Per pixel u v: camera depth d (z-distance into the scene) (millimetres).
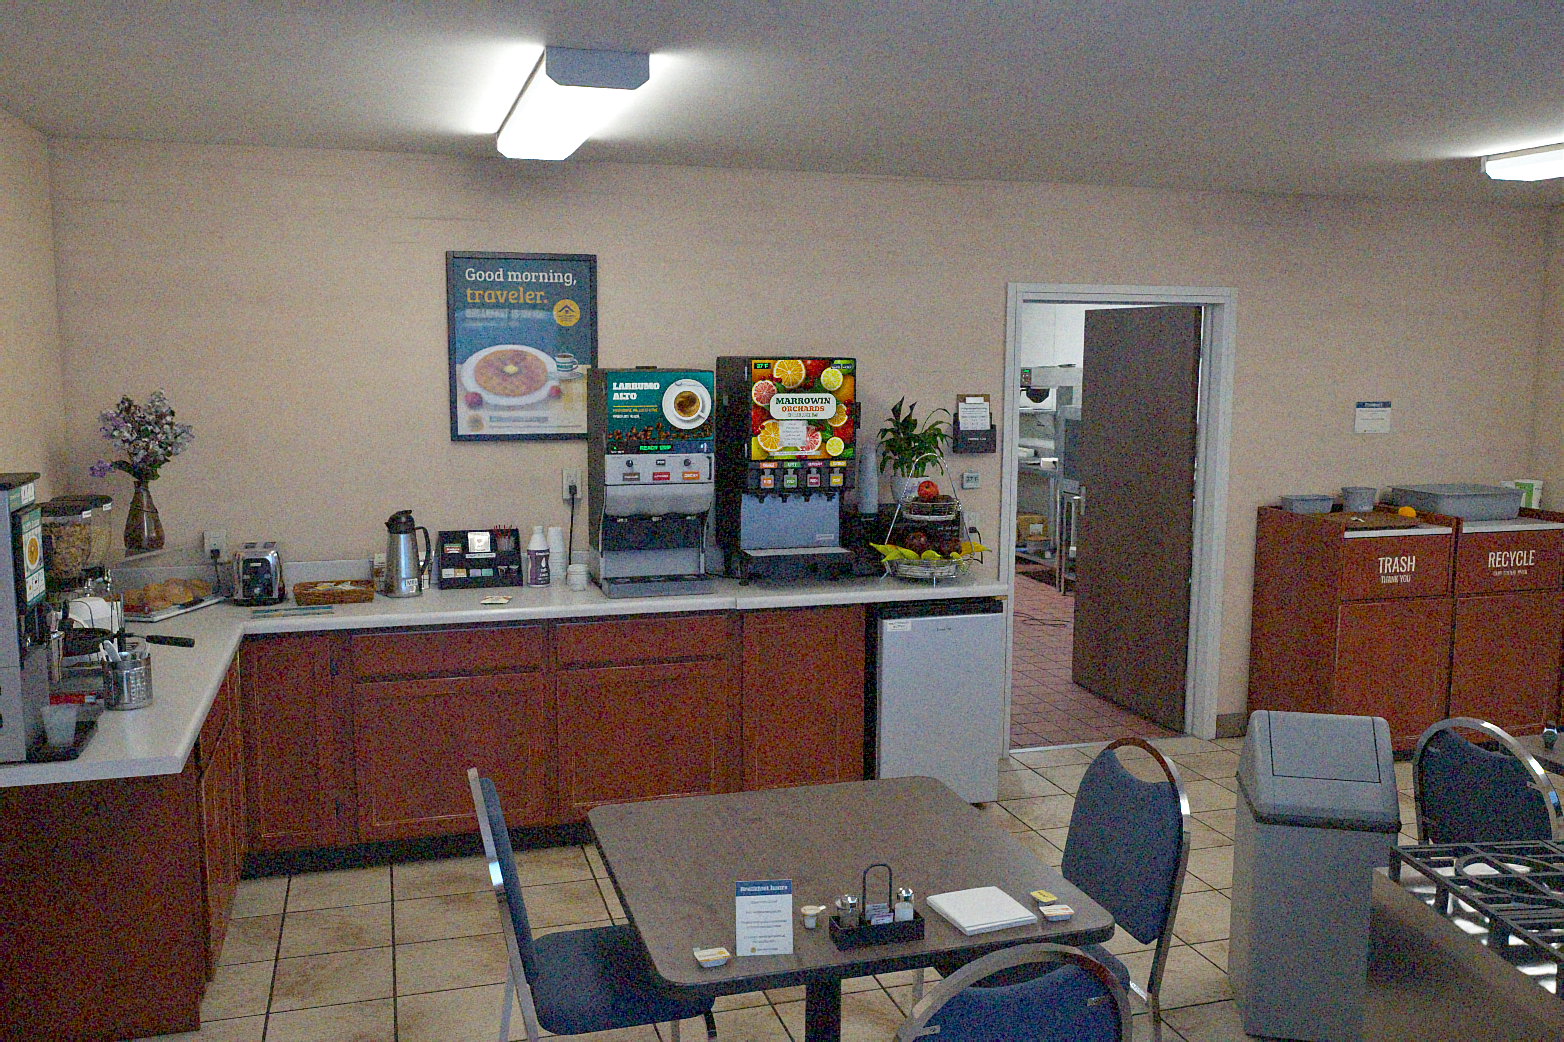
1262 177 5383
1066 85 3518
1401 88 3529
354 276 4843
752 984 2259
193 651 3901
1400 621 5715
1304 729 3508
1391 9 2710
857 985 3785
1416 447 6327
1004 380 5649
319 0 2694
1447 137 4339
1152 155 4788
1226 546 6086
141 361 4674
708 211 5192
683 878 2664
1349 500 6074
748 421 4813
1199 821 5120
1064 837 4939
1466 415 6389
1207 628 6104
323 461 4893
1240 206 5881
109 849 3392
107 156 4561
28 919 3357
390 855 4648
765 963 2300
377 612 4483
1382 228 6113
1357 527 5622
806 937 2402
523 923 2650
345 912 4248
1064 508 9675
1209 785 5536
